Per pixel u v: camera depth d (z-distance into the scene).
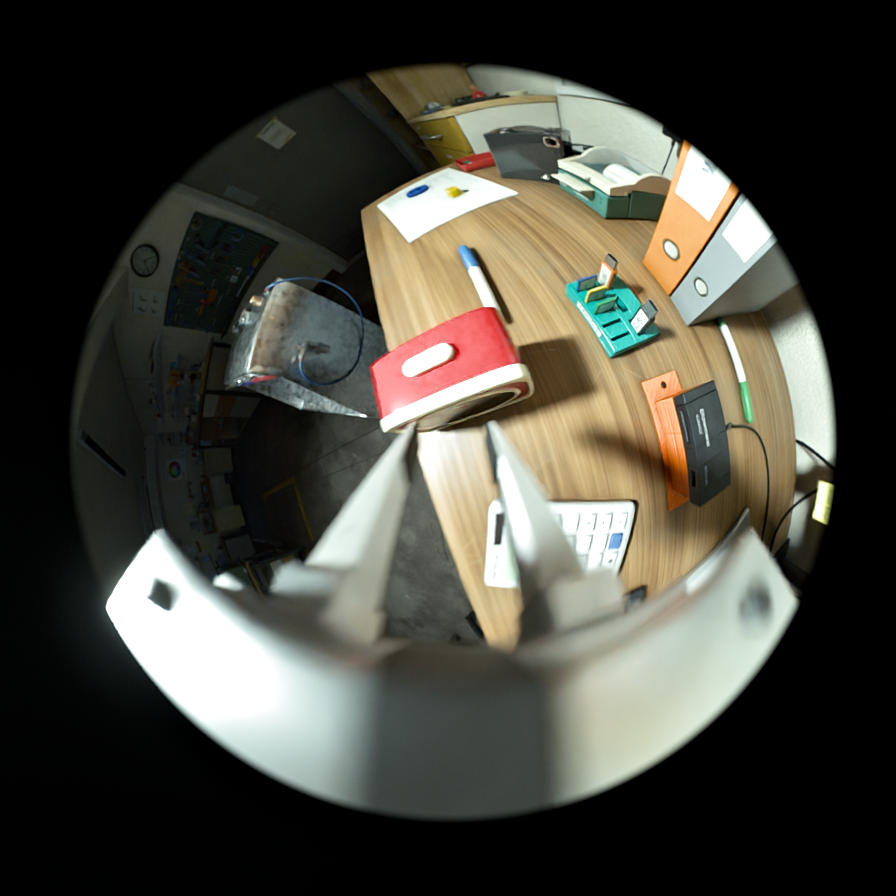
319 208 0.643
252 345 0.289
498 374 0.122
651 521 0.148
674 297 0.108
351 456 1.283
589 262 0.154
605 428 0.170
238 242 0.424
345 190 0.582
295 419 1.561
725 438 0.070
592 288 0.146
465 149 0.161
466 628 1.039
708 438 0.080
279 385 0.544
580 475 0.181
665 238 0.058
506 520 0.068
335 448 1.344
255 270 0.724
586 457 0.178
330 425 1.358
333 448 1.352
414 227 0.236
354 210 0.813
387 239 0.259
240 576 0.945
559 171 0.093
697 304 0.077
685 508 0.129
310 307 0.391
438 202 0.218
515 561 0.053
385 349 0.697
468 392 0.129
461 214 0.206
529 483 0.062
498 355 0.122
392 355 0.149
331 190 0.526
